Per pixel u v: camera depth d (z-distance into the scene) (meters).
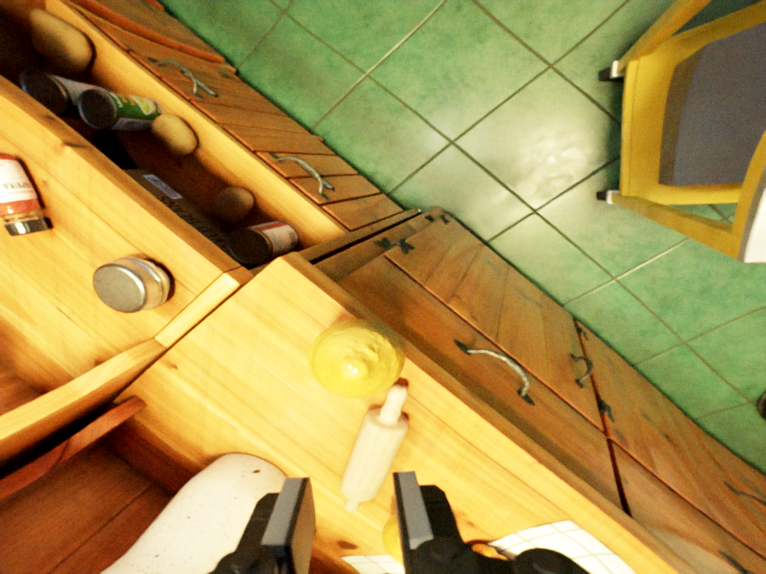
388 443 0.395
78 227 0.444
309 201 0.751
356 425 0.450
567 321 1.023
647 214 0.680
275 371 0.450
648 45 0.695
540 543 0.449
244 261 0.707
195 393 0.504
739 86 0.667
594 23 0.918
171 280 0.437
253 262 0.704
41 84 0.673
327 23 1.071
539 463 0.403
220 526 0.418
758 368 1.131
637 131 0.806
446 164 1.146
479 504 0.450
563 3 0.920
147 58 0.783
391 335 0.321
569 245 1.145
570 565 0.078
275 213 0.769
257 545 0.095
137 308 0.408
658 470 0.649
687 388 1.215
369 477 0.421
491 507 0.447
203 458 0.560
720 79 0.668
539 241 1.163
